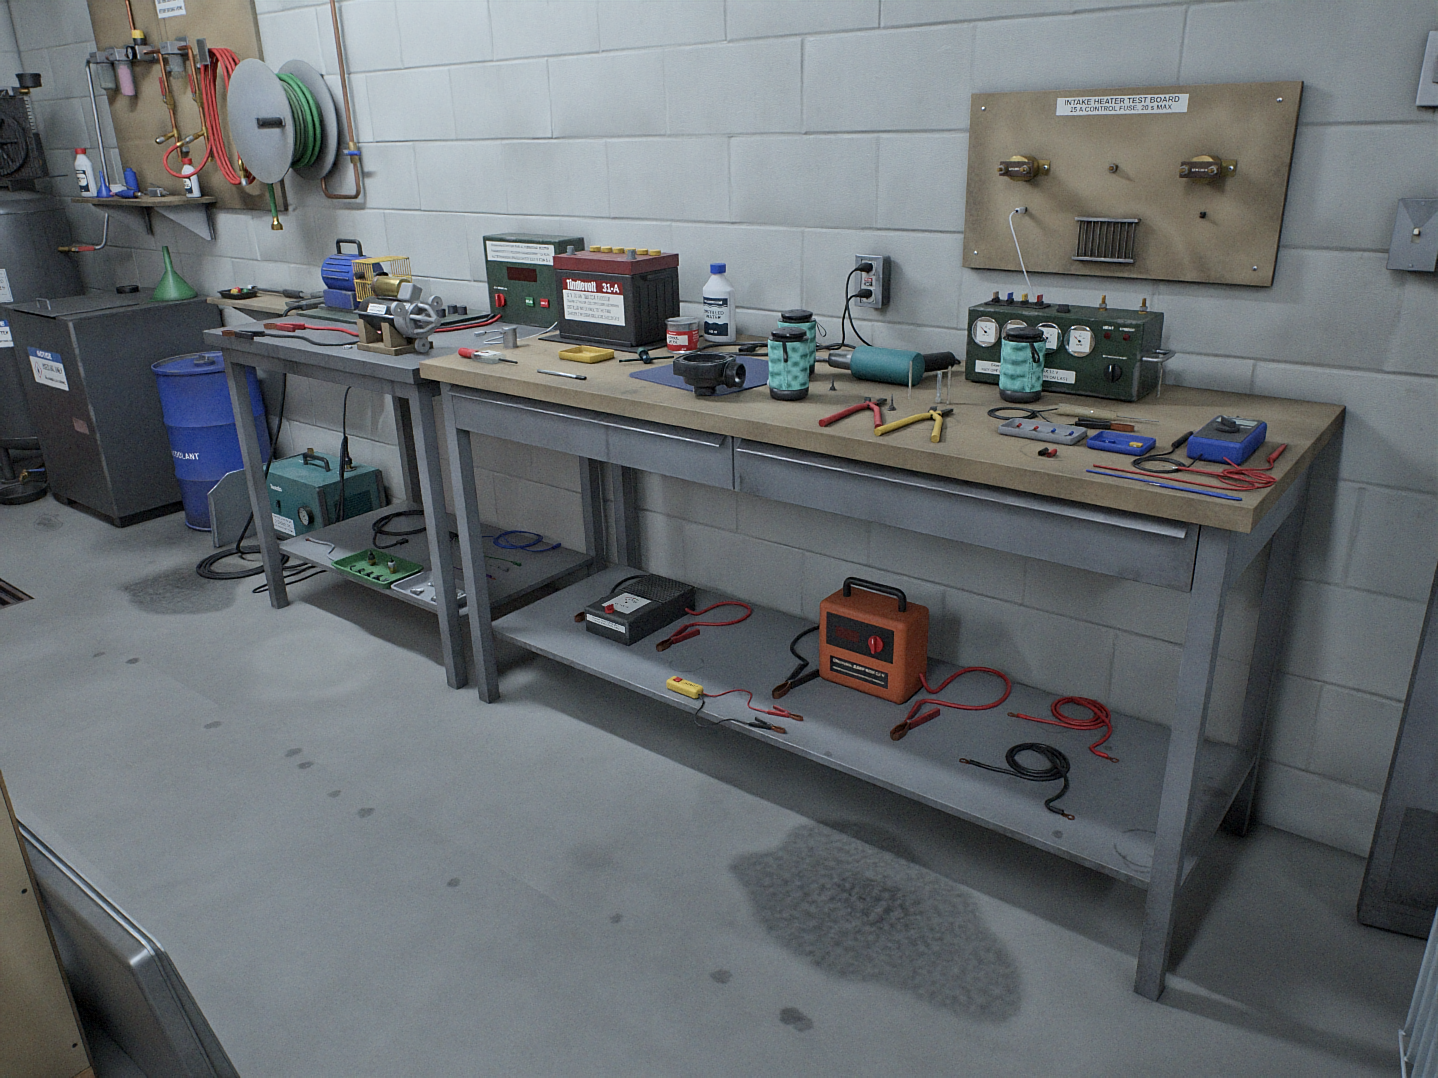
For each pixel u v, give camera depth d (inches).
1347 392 74.91
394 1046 69.24
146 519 165.34
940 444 68.84
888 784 81.77
